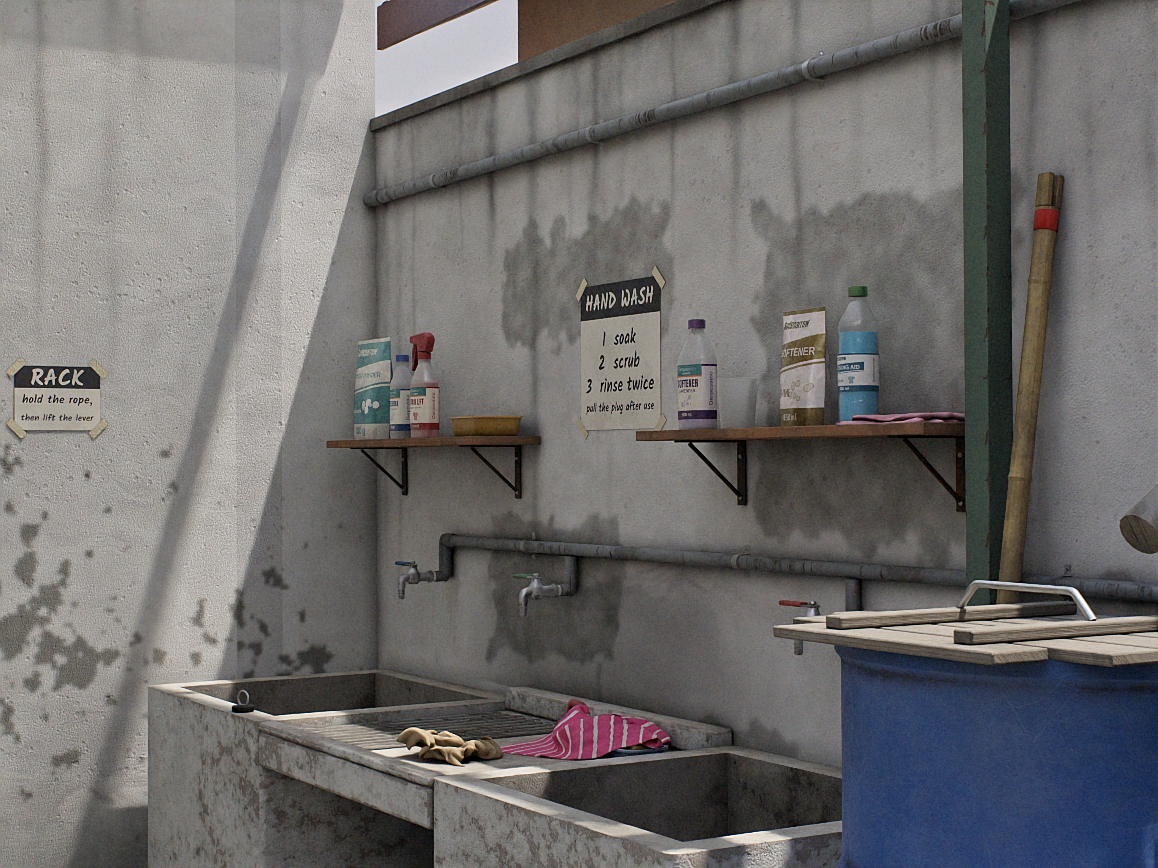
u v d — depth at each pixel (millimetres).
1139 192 2578
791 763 3182
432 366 4464
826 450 3169
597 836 2612
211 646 4500
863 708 2153
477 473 4264
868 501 3074
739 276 3387
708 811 3287
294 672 4611
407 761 3349
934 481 2935
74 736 4324
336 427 4680
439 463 4431
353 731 3694
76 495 4335
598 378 3805
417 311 4536
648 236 3648
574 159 3893
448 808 3009
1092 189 2652
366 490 4720
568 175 3914
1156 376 2551
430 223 4475
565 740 3416
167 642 4443
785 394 3085
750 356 3357
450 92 4353
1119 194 2609
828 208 3166
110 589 4373
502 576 4160
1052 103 2719
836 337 3146
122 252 4400
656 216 3624
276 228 4604
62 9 4335
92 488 4354
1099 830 1953
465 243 4318
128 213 4409
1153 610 2554
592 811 3161
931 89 2944
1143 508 2286
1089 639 2040
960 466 2876
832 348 3156
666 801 3241
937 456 2930
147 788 4413
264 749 3703
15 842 4250
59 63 4329
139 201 4424
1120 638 2050
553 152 3922
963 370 2879
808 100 3214
